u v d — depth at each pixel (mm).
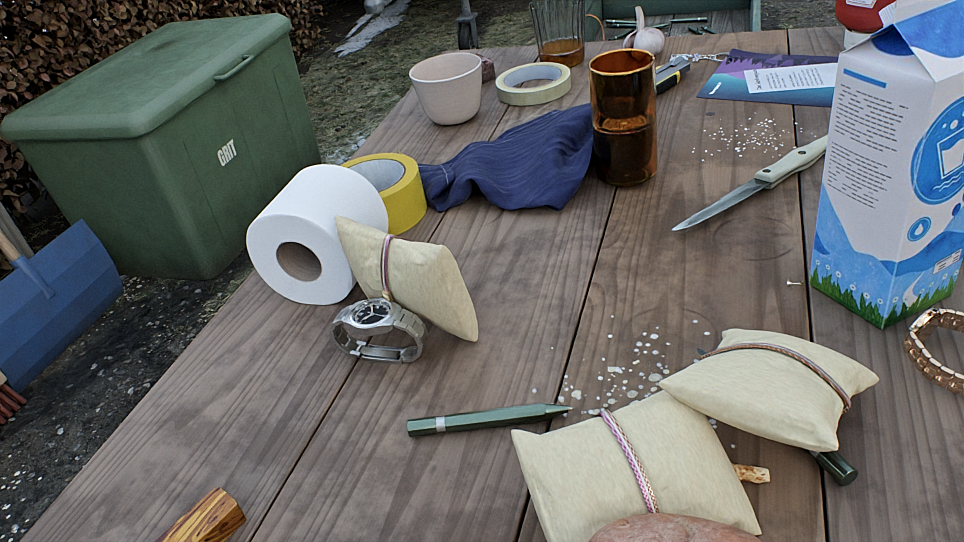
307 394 587
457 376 574
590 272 653
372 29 3989
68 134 1931
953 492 424
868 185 490
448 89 907
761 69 931
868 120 470
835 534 415
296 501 501
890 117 454
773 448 469
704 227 677
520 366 570
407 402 560
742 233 660
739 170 747
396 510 481
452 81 900
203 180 2097
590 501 413
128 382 1868
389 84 3257
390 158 800
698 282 615
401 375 586
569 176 748
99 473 555
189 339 1973
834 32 989
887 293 514
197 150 2063
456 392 559
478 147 853
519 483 481
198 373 632
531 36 3452
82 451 1691
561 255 681
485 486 484
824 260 558
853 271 533
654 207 719
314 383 596
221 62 2132
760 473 445
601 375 548
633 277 636
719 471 425
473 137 918
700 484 418
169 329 2028
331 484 508
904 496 427
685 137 823
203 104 2077
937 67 424
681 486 416
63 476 1636
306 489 508
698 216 676
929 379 484
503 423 517
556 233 712
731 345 477
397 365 596
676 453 425
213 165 2139
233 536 487
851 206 511
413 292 566
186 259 2156
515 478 485
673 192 735
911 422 467
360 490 499
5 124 2002
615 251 671
